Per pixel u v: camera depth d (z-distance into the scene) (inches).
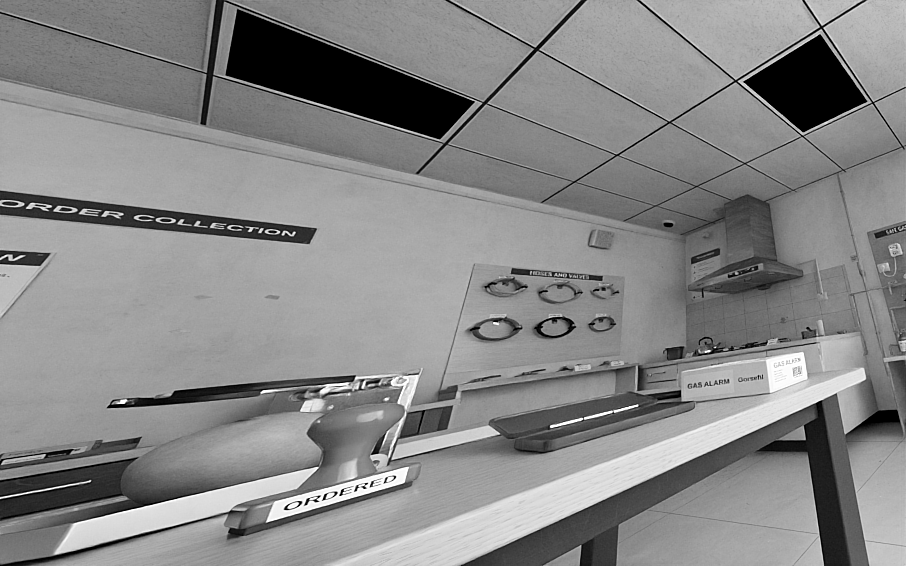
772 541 39.08
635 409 12.75
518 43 53.05
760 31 57.17
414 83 57.11
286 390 9.87
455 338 75.04
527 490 5.78
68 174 48.61
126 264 49.67
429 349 71.63
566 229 104.50
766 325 109.54
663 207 115.53
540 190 94.36
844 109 79.96
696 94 68.64
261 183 61.79
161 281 51.30
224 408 51.78
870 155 102.30
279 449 8.26
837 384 15.49
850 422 71.44
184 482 7.35
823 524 14.40
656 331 117.50
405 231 75.04
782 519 43.72
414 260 74.57
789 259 112.91
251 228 59.16
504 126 69.38
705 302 126.88
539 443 8.76
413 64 53.85
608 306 106.05
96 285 47.52
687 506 51.98
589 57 57.17
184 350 50.88
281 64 50.87
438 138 69.95
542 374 80.98
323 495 6.31
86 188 49.27
